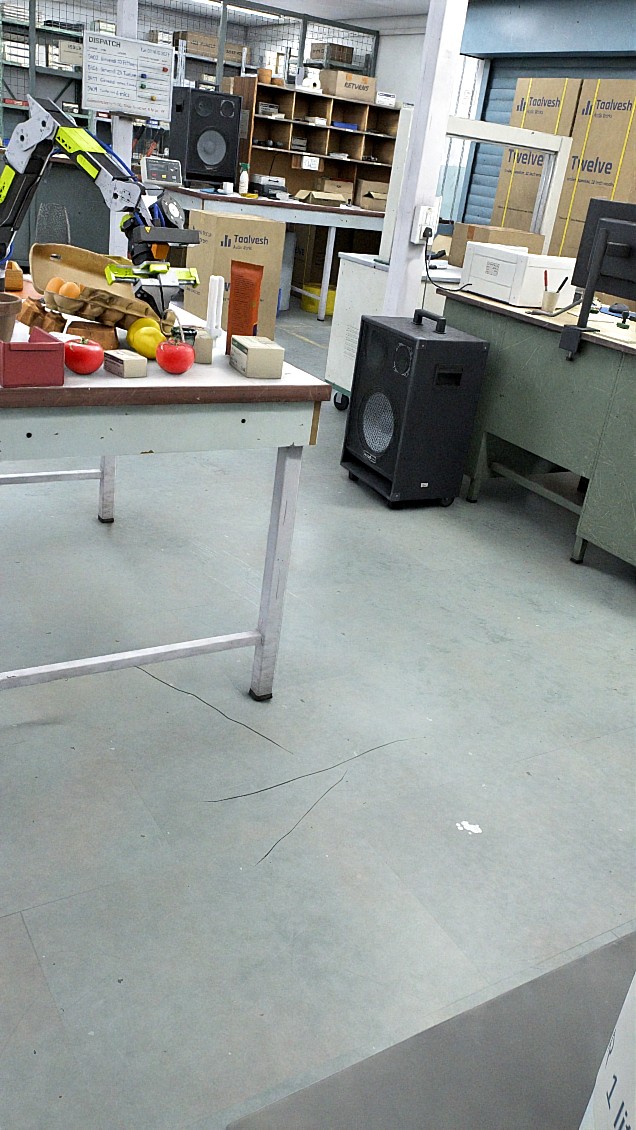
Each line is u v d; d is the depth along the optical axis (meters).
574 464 3.129
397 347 3.273
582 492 3.941
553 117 4.721
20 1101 1.200
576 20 5.755
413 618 2.632
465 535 3.290
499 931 1.581
